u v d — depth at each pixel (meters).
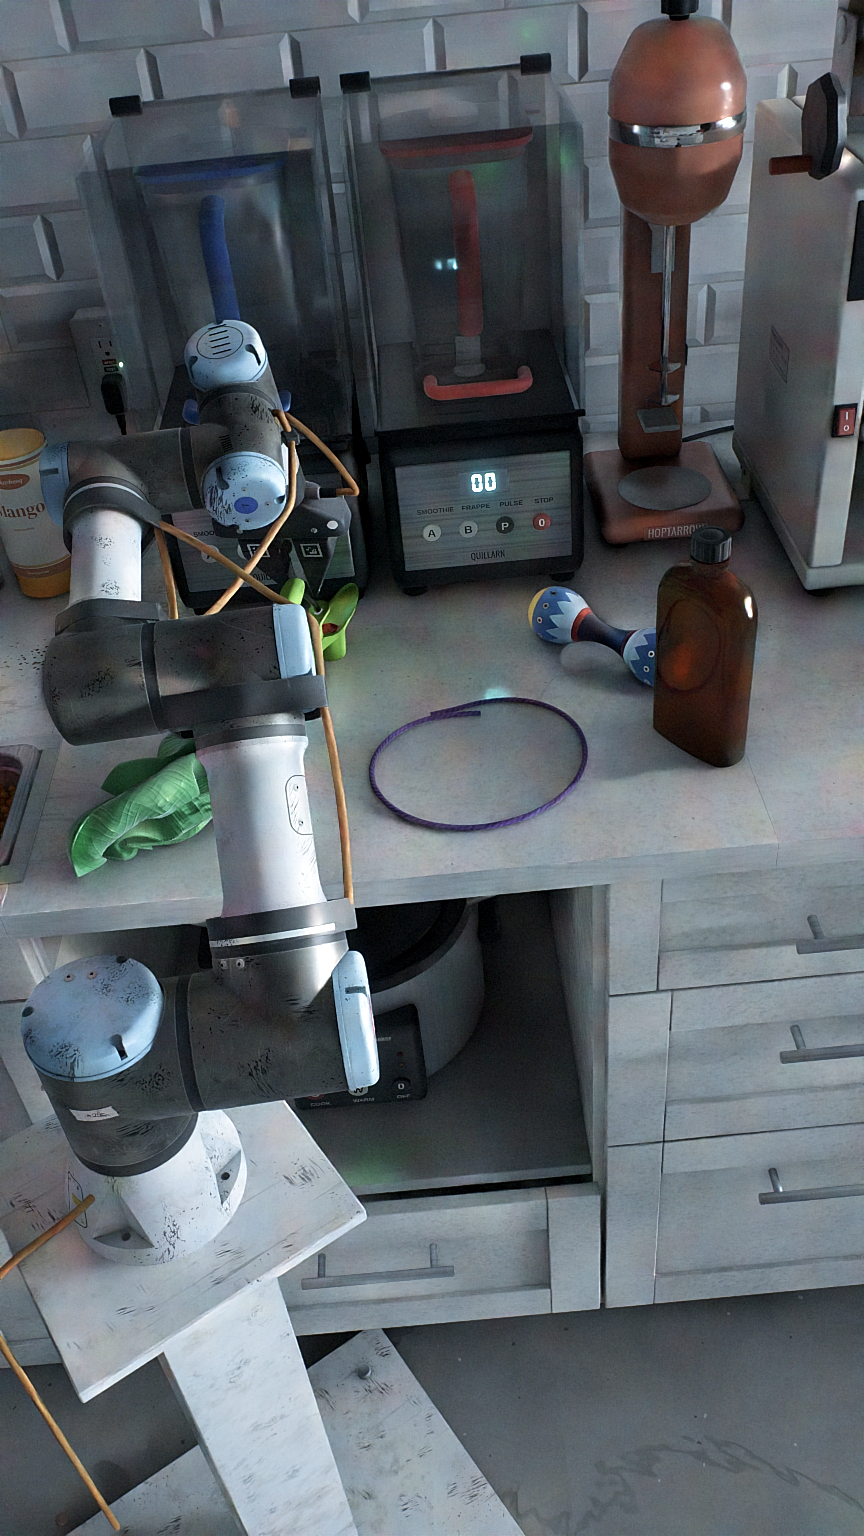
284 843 0.827
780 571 1.368
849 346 1.144
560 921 1.547
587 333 1.578
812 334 1.201
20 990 1.151
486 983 1.624
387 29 1.356
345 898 0.845
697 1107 1.318
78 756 1.218
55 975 0.826
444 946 1.403
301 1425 1.143
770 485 1.398
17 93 1.376
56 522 0.978
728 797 1.100
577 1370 1.642
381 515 1.534
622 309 1.397
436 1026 1.436
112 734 0.844
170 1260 0.888
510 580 1.398
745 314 1.432
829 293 1.141
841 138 1.029
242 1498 1.149
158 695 0.827
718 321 1.577
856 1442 1.547
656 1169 1.387
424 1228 1.438
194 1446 1.607
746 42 1.381
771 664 1.242
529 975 1.629
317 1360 1.680
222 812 0.832
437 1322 1.577
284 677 0.829
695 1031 1.249
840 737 1.149
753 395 1.432
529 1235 1.472
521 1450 1.572
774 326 1.323
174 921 1.075
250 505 0.968
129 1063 0.788
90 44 1.350
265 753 0.827
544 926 1.691
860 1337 1.644
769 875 1.107
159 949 1.608
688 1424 1.580
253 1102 0.824
